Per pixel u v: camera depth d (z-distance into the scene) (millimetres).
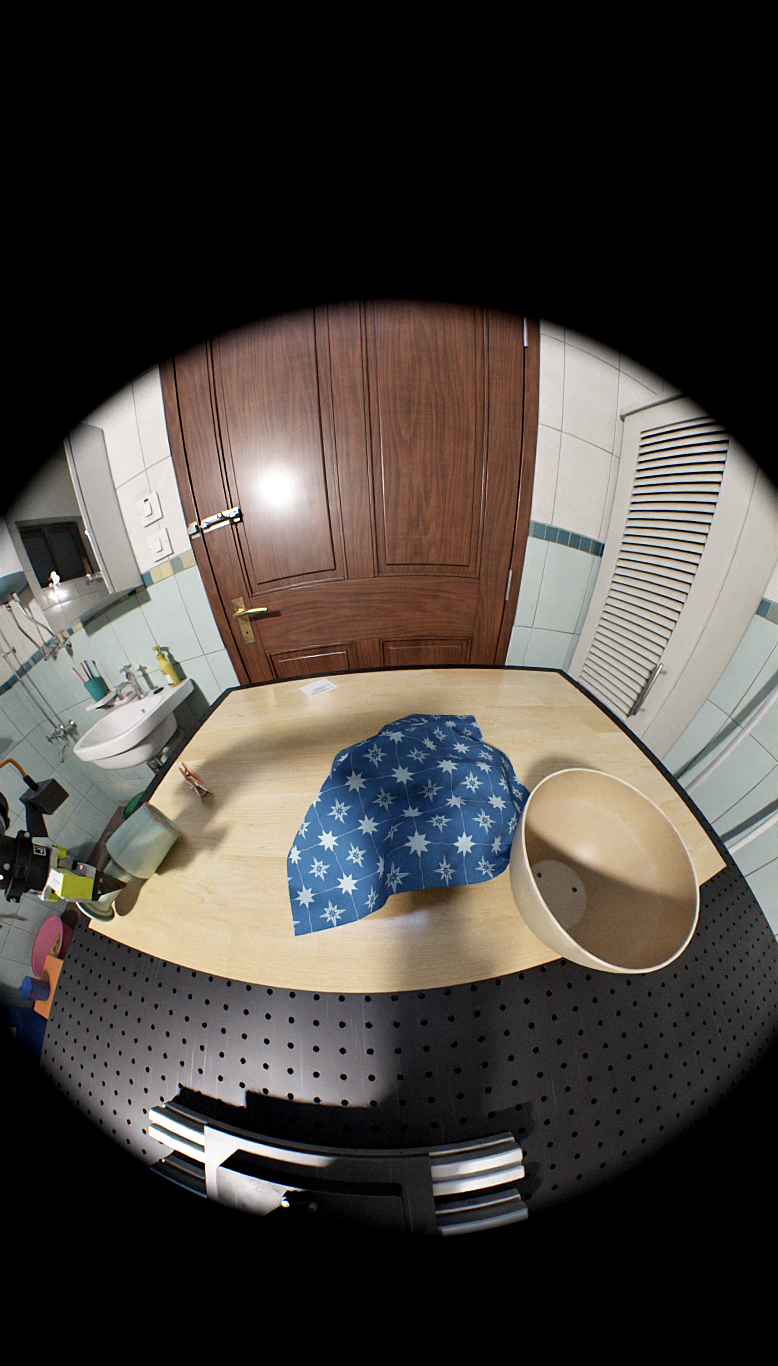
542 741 413
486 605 666
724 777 380
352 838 245
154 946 170
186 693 692
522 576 586
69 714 659
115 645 539
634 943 123
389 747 272
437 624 712
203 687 761
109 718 611
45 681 491
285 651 732
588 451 262
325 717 484
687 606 289
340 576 588
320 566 553
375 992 171
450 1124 80
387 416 260
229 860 263
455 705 502
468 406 232
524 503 421
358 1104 95
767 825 221
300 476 358
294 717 491
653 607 385
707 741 435
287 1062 117
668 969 132
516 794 317
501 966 180
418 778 263
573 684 601
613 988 141
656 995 119
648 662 454
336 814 253
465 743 338
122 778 1056
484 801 262
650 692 463
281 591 585
